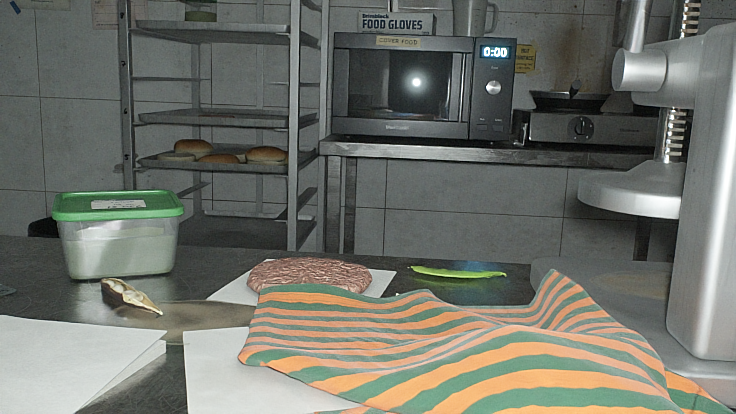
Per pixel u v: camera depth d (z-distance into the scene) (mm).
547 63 2258
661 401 313
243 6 2292
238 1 2290
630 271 565
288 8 2283
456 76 1747
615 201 472
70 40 2357
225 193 2426
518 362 327
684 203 397
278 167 1785
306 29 2292
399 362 373
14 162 2459
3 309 479
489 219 2376
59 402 330
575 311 447
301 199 2122
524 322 486
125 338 415
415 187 2372
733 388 364
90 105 2398
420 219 2393
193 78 2144
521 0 2224
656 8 2200
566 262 586
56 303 495
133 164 1801
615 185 479
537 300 516
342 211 2408
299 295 504
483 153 1713
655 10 2201
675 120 487
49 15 2345
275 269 565
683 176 481
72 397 336
